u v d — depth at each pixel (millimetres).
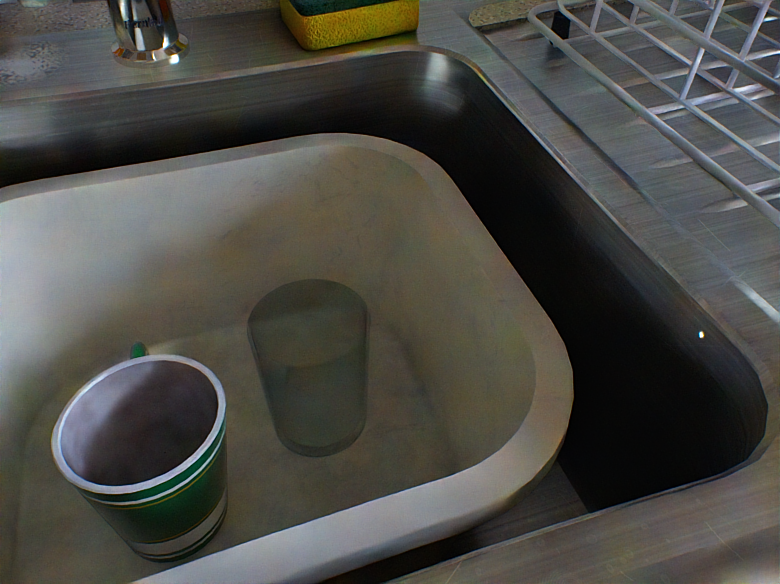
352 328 544
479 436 416
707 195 387
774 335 303
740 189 346
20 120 468
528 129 436
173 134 503
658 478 370
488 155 494
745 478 254
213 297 527
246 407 490
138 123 491
